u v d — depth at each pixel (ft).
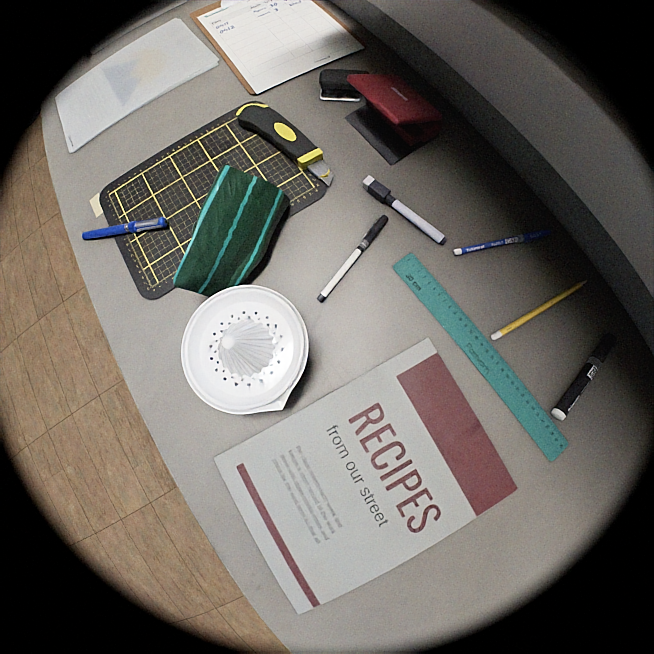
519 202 1.372
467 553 1.055
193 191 1.414
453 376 1.208
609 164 0.895
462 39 1.094
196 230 1.097
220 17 1.717
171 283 1.314
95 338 4.299
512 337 1.235
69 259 4.605
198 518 1.109
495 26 0.933
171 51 1.657
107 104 1.577
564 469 1.110
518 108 1.089
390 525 1.084
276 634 0.997
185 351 1.038
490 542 1.061
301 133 1.386
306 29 1.652
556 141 1.032
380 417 1.173
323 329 1.263
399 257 1.324
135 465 3.891
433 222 1.357
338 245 1.344
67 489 3.809
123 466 3.888
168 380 1.231
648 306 1.127
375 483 1.120
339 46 1.607
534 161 1.292
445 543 1.068
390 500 1.104
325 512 1.100
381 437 1.157
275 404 1.035
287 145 1.372
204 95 1.566
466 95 1.398
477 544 1.062
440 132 1.468
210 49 1.657
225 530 1.098
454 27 1.084
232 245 1.158
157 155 1.471
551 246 1.321
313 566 1.056
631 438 1.120
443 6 1.049
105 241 1.382
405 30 1.442
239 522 1.104
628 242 0.983
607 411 1.152
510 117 1.146
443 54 1.226
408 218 1.337
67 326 4.353
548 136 1.049
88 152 1.512
